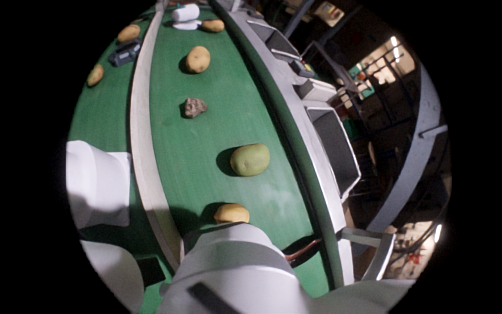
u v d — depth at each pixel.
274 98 0.271
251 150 0.183
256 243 0.057
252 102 0.267
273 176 0.248
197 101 0.182
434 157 1.116
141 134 0.126
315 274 0.242
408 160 0.583
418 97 0.557
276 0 1.246
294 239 0.238
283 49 0.382
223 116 0.230
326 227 0.249
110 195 0.092
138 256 0.117
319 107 0.290
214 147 0.210
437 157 1.037
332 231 0.234
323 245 0.277
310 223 0.265
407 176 0.610
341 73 1.004
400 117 1.715
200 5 0.296
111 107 0.131
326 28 1.713
